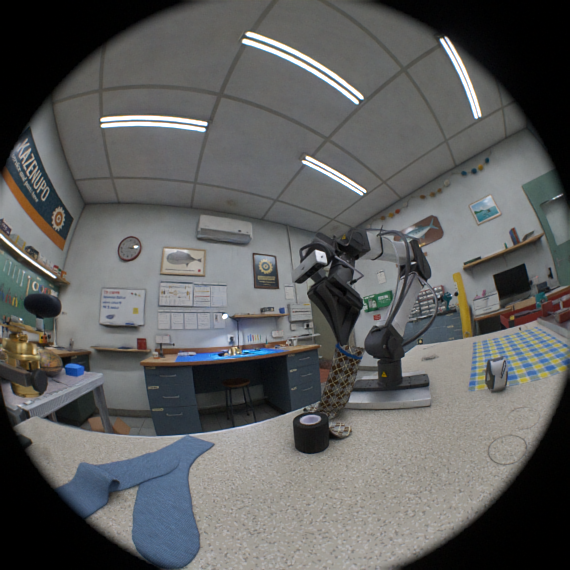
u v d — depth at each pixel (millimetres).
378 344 342
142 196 1816
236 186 2117
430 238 2019
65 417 533
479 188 1149
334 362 298
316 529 55
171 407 1072
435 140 1133
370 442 181
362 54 455
